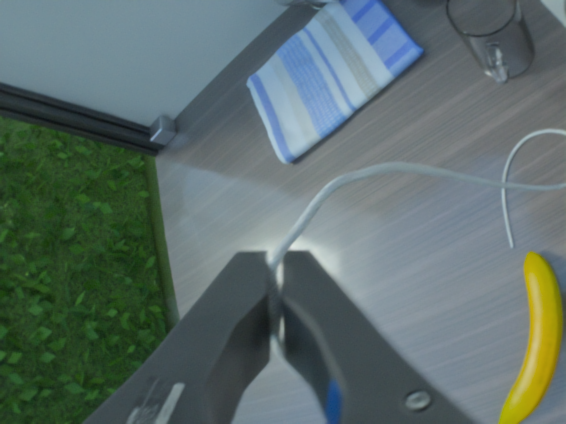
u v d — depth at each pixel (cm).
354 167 48.0
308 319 9.3
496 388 32.6
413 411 6.8
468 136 39.1
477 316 35.6
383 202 44.7
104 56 58.5
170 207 72.9
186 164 71.7
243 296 10.0
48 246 157.3
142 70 64.0
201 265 64.1
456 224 38.7
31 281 142.5
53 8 47.1
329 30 52.4
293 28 59.3
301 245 51.4
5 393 113.2
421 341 38.9
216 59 67.0
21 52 51.1
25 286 138.7
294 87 55.0
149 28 56.8
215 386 8.1
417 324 39.6
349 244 46.7
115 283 175.1
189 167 70.8
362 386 7.4
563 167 32.1
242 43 65.4
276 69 57.5
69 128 64.8
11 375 116.7
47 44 52.0
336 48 51.3
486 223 36.6
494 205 36.3
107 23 53.2
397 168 13.5
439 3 43.2
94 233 179.2
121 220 194.9
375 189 45.7
